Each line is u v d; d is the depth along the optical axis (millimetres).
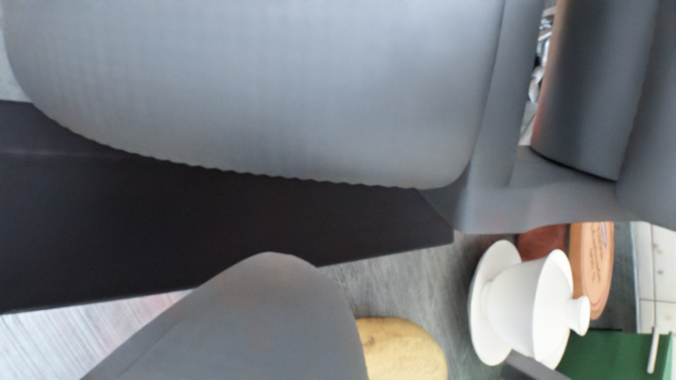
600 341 493
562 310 306
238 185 51
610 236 465
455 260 340
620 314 584
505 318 316
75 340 147
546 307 300
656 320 568
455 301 338
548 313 299
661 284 542
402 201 74
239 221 51
